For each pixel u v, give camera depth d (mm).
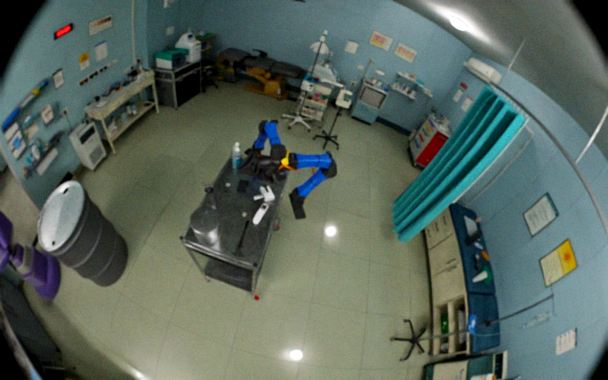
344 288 1987
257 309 1657
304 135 3328
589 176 533
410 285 2183
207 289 1627
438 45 2749
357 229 2474
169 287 1512
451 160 1471
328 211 2520
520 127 853
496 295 1553
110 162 2000
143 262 1541
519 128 862
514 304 1248
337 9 2723
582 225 609
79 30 619
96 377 635
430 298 2131
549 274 920
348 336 1692
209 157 2528
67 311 832
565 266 737
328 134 3244
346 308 1863
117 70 1740
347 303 1897
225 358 1315
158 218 1850
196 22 2877
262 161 922
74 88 1089
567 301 572
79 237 809
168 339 1239
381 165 3425
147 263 1552
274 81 3621
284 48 3523
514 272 1412
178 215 1947
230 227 1145
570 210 800
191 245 1012
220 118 3079
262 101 3704
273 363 1399
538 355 618
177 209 1982
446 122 3201
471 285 1533
